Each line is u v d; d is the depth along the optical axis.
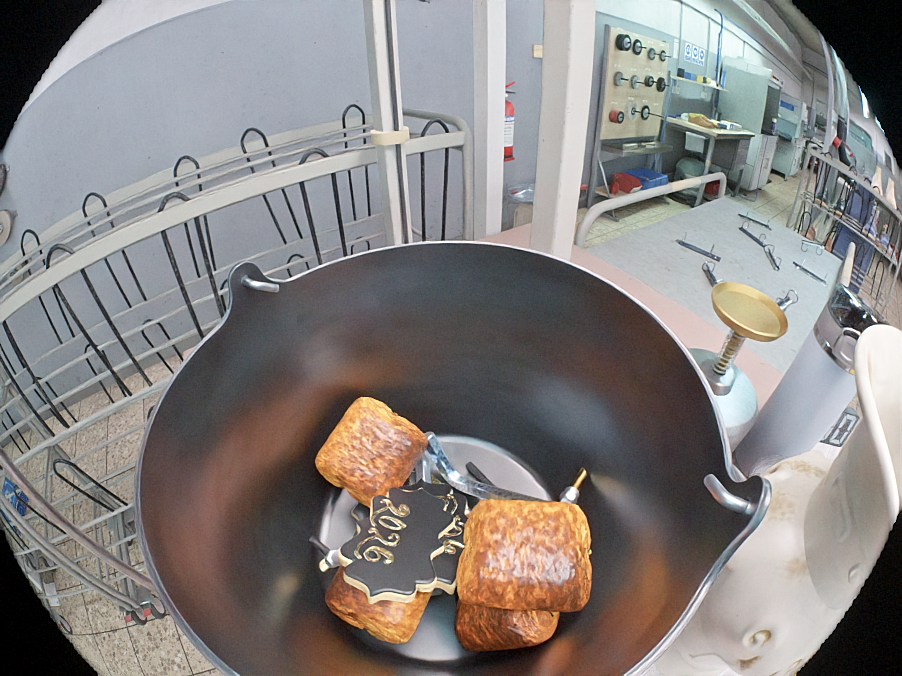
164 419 0.198
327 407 0.363
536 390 0.362
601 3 2.166
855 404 1.448
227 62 1.350
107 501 1.042
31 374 0.432
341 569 0.282
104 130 1.162
